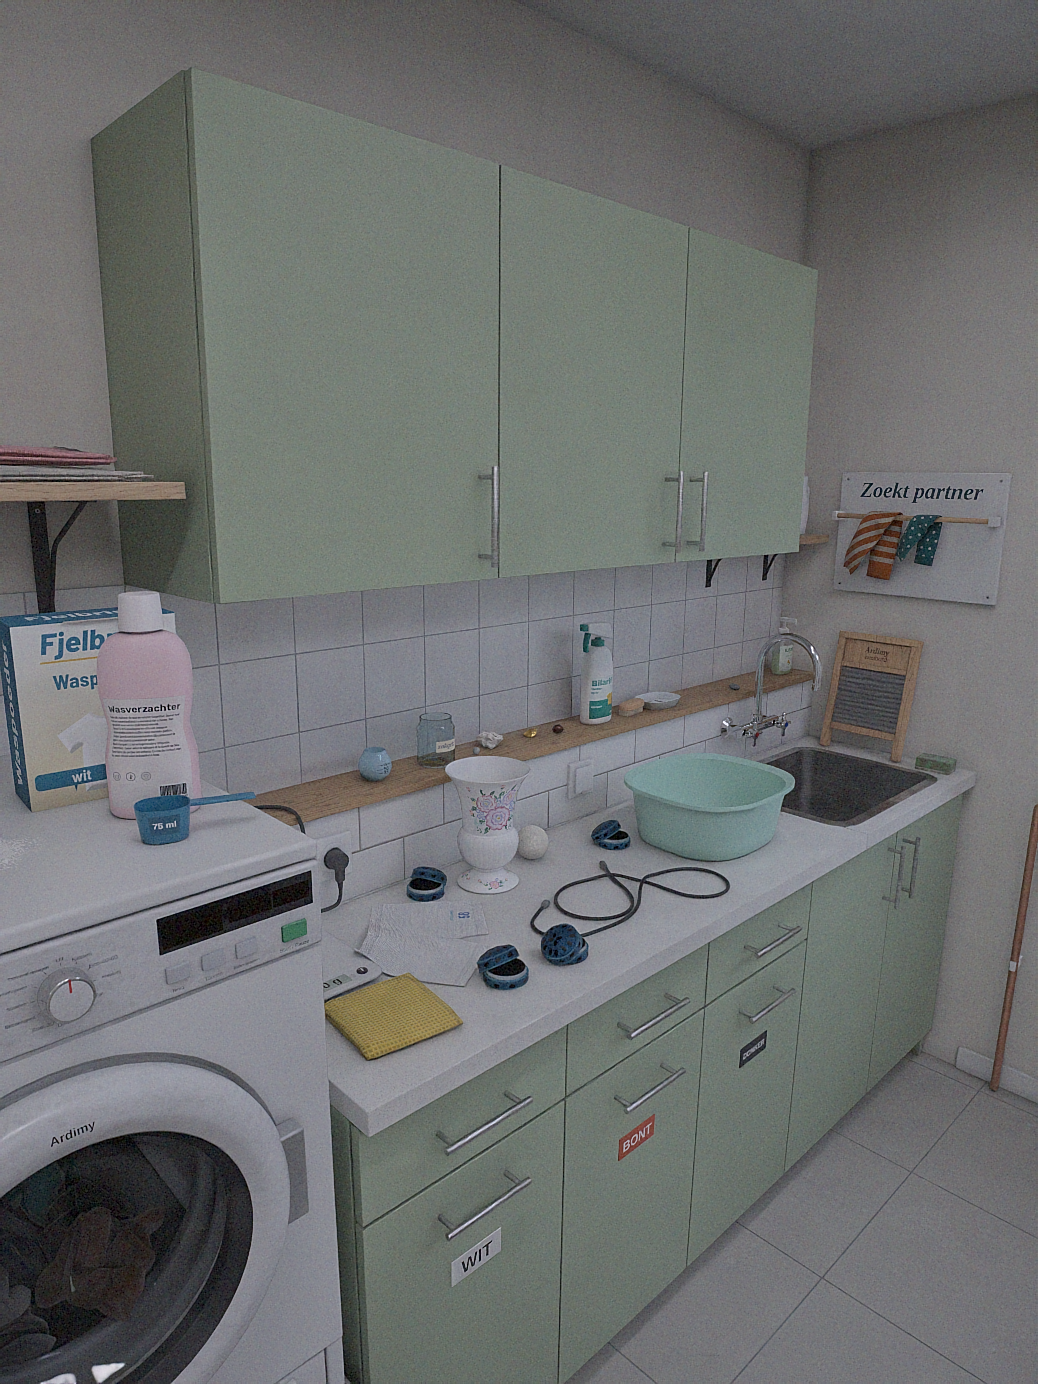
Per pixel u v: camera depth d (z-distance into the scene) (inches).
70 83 49.46
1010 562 91.79
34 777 42.06
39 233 49.80
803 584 109.01
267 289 46.03
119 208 49.09
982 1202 83.53
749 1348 69.14
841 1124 94.28
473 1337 54.46
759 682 96.98
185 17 52.98
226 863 36.97
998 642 93.82
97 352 53.03
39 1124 31.52
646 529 70.40
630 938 61.21
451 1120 49.71
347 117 47.37
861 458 101.45
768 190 95.92
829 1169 87.94
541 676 83.94
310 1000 40.90
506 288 56.79
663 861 73.74
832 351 101.94
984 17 69.85
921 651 99.37
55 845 38.52
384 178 49.53
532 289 58.28
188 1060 37.42
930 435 95.61
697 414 72.43
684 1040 65.66
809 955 77.89
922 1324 71.01
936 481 95.26
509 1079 52.58
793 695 106.94
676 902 66.53
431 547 56.19
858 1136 92.48
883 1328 70.72
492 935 61.48
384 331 51.23
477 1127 51.33
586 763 81.92
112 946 33.84
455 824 72.45
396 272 51.10
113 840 39.15
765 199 95.81
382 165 49.30
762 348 77.16
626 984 57.49
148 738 40.75
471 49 67.25
